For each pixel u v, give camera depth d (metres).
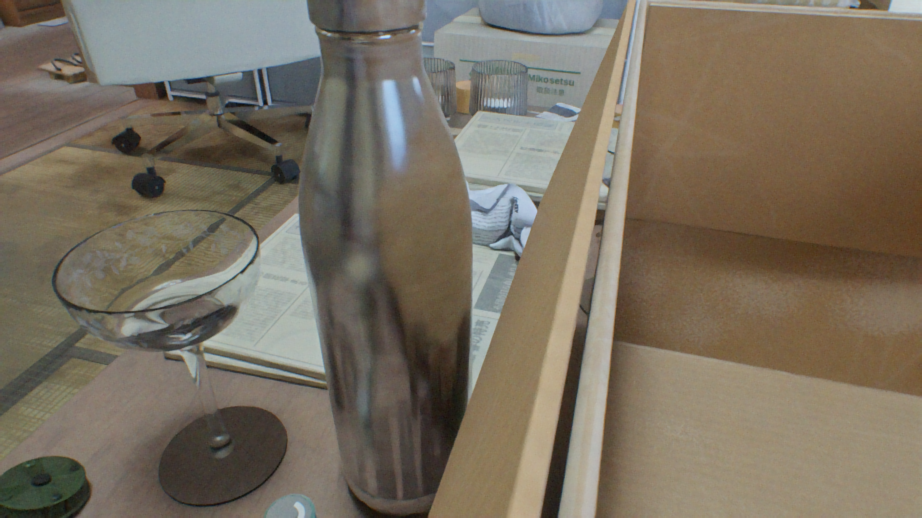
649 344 0.473
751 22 0.332
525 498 0.071
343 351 0.278
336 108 0.229
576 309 0.103
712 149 0.374
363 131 0.227
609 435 0.402
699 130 0.370
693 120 0.368
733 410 0.422
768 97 0.350
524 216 0.528
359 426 0.304
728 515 0.354
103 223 1.728
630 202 0.408
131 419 0.413
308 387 0.440
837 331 0.424
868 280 0.398
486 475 0.102
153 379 0.445
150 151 1.844
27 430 1.104
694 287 0.435
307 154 0.245
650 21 0.345
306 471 0.379
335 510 0.357
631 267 0.440
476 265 0.545
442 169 0.244
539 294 0.142
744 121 0.360
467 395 0.322
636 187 0.401
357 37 0.214
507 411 0.110
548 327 0.100
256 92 2.469
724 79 0.351
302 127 2.374
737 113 0.359
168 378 0.446
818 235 0.386
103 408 0.421
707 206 0.395
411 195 0.237
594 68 0.935
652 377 0.448
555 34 0.985
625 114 0.184
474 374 0.428
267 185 1.945
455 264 0.264
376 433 0.303
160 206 1.817
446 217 0.250
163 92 2.637
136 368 0.454
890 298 0.401
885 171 0.355
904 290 0.395
